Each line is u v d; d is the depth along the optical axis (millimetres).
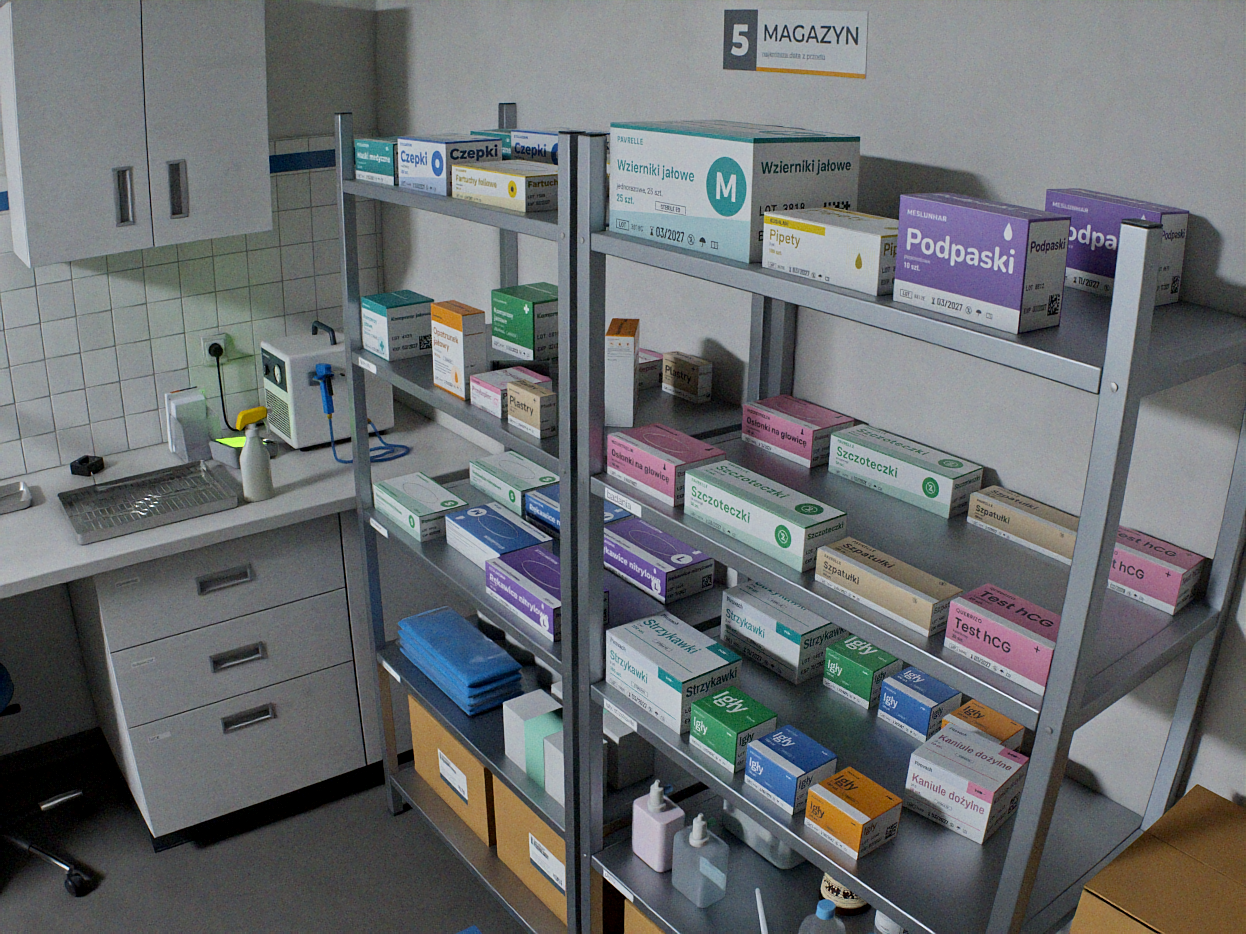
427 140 2001
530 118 2442
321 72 2914
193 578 2485
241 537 2531
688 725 1764
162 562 2424
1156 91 1280
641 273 2246
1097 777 1597
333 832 2838
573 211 1638
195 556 2472
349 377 2461
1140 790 1533
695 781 2258
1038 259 1080
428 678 2607
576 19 2224
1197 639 1319
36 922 2409
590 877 2063
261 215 2622
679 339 2196
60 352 2712
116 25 2241
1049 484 1572
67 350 2723
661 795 1967
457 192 1951
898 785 1632
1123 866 1222
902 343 1743
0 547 2329
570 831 2079
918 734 1739
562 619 1917
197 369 2972
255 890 2606
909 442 1725
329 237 3091
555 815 2148
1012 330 1099
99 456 2869
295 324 3114
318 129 2968
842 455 1751
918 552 1506
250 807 2848
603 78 2199
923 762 1537
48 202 2285
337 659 2799
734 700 1718
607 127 2226
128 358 2837
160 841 2703
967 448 1684
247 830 2821
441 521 2425
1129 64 1300
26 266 2583
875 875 1445
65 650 2941
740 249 1401
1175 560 1346
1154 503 1432
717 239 1431
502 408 1992
